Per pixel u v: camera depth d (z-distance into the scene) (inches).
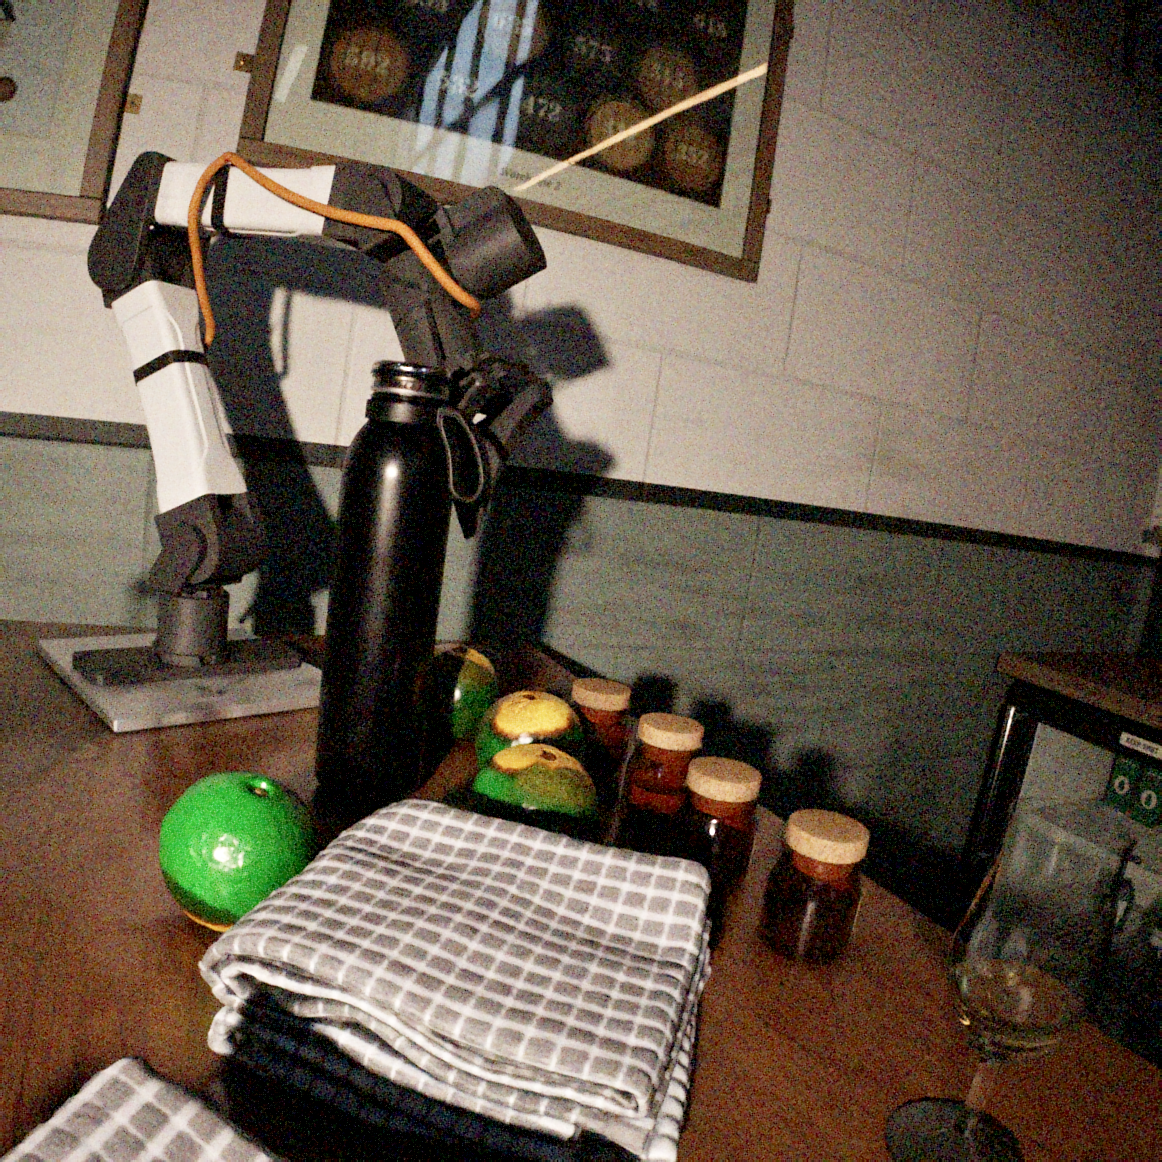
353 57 38.47
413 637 21.47
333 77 38.30
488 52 41.27
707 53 46.58
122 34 33.23
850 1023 15.27
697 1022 14.91
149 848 17.60
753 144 49.08
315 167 24.71
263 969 11.20
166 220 26.36
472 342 24.25
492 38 41.19
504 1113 10.46
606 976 12.16
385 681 21.27
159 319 26.92
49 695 24.90
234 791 14.96
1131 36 63.57
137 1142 7.00
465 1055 10.62
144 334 27.15
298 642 35.87
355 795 21.63
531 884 14.17
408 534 20.82
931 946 18.41
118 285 26.43
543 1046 10.39
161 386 27.22
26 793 18.62
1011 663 64.74
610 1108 10.15
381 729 21.46
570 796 18.69
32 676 26.15
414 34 39.46
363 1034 11.16
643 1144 10.06
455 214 24.01
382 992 10.68
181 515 26.99
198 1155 7.32
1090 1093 13.24
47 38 32.11
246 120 36.64
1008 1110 12.83
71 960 13.25
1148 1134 12.03
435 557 21.55
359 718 21.31
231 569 27.79
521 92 42.49
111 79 33.53
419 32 39.54
